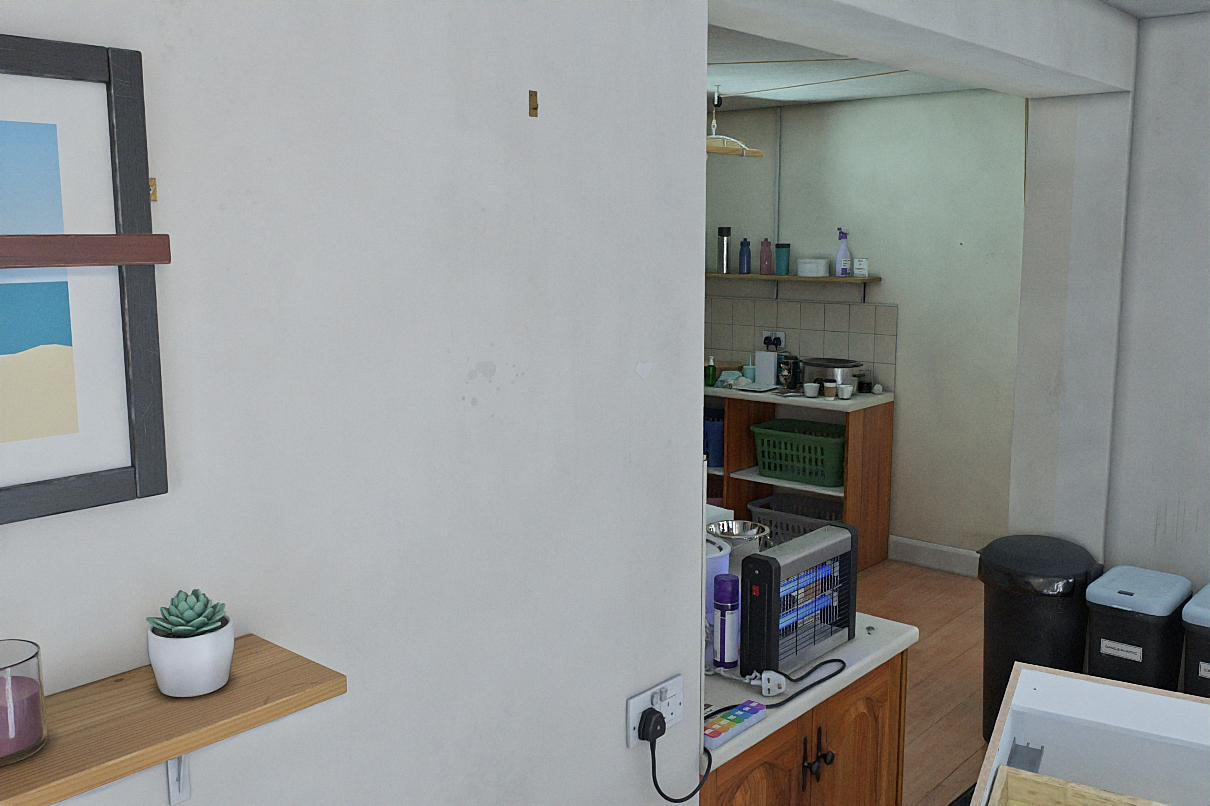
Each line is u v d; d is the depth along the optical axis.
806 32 2.480
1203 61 3.452
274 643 1.313
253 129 1.229
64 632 1.123
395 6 1.359
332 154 1.310
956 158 5.443
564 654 1.713
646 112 1.740
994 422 5.463
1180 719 1.917
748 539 2.805
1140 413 3.690
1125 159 3.597
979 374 5.486
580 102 1.624
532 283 1.584
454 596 1.526
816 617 2.493
